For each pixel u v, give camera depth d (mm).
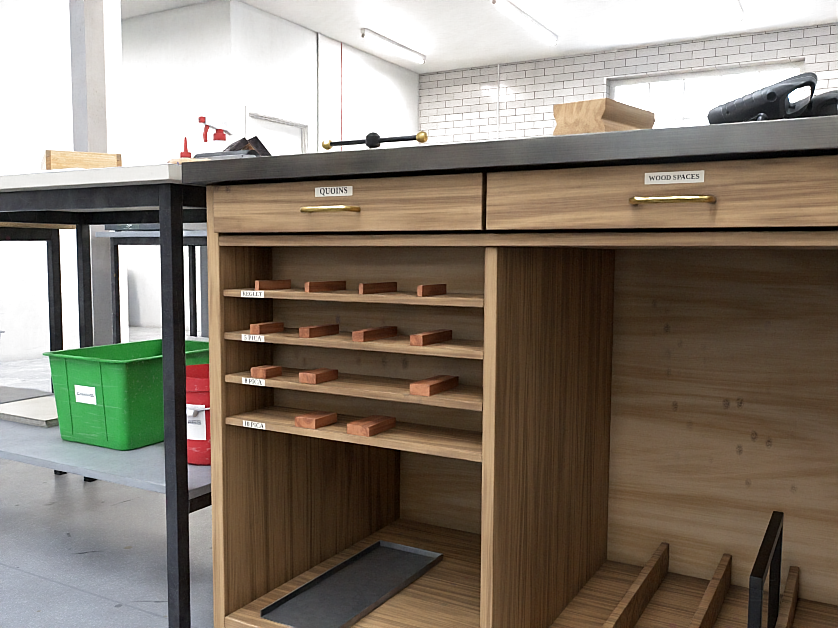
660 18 7521
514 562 1213
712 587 1395
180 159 1520
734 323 1517
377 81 9097
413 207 1135
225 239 1338
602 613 1424
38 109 5418
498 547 1155
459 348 1156
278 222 1259
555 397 1342
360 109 8822
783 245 912
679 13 7362
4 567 1863
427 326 1315
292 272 1448
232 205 1305
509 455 1176
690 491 1580
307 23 7751
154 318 7731
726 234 942
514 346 1173
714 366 1541
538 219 1042
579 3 7084
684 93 8520
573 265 1393
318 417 1304
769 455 1502
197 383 1619
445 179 1106
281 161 1216
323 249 1410
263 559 1489
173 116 7412
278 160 1219
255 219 1282
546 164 1016
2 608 1650
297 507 1572
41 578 1802
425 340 1187
